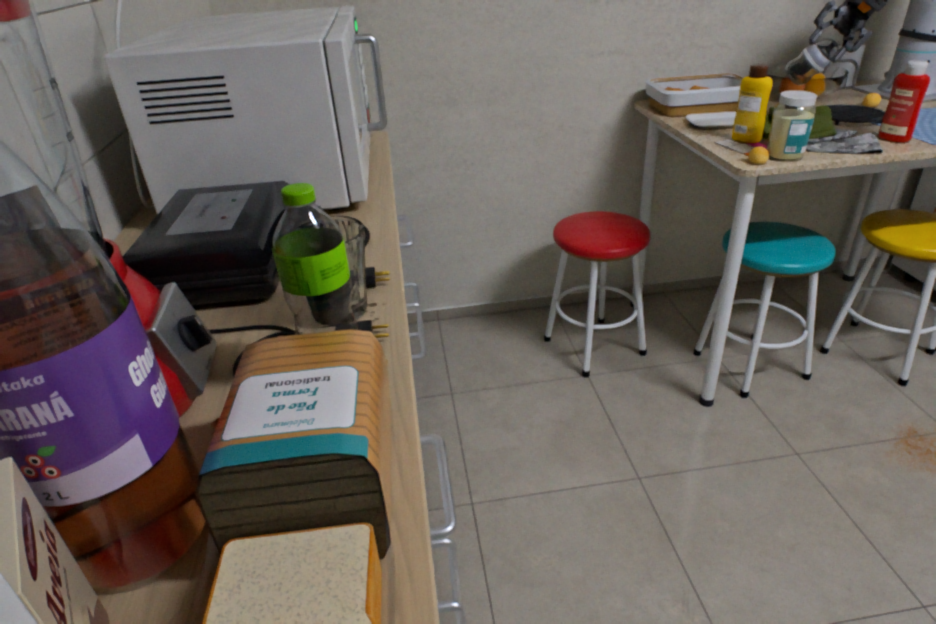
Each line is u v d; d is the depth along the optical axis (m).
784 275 1.695
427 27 1.823
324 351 0.483
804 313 2.258
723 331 1.715
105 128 0.996
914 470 1.608
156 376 0.410
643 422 1.814
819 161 1.445
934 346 1.999
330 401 0.431
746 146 1.560
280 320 0.738
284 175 0.960
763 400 1.868
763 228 1.835
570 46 1.910
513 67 1.917
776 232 1.806
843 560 1.397
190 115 0.897
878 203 2.373
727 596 1.338
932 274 1.749
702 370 2.007
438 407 1.919
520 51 1.896
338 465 0.394
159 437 0.410
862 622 1.274
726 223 2.320
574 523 1.522
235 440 0.402
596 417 1.843
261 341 0.503
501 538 1.495
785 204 2.315
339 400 0.432
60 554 0.362
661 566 1.408
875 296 2.331
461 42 1.858
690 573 1.390
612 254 1.793
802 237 1.771
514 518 1.544
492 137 2.021
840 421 1.775
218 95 0.888
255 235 0.745
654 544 1.459
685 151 2.146
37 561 0.312
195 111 0.895
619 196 2.198
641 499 1.574
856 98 1.899
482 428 1.828
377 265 0.847
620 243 1.810
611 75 1.974
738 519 1.507
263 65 0.875
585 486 1.621
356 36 1.140
